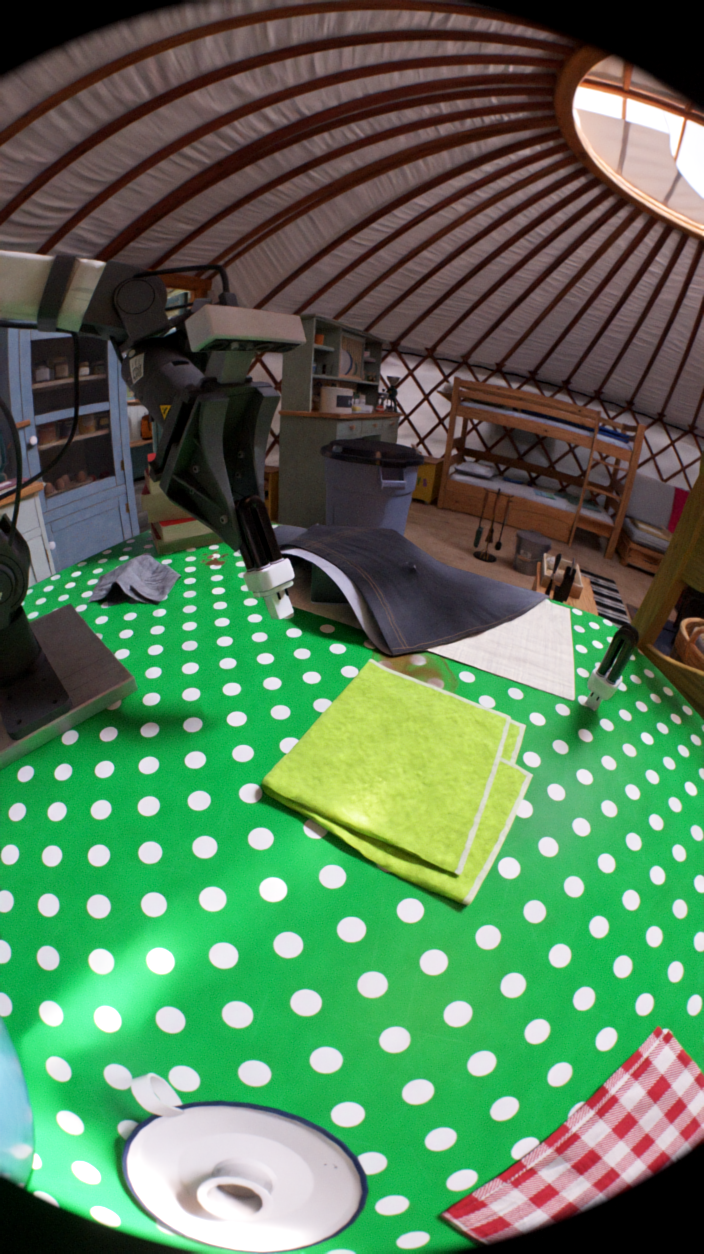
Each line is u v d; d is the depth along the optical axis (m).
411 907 0.206
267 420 0.284
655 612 0.445
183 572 0.570
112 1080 0.085
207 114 0.440
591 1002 0.127
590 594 1.398
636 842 0.223
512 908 0.198
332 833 0.249
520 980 0.153
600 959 0.151
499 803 0.268
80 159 0.415
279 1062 0.117
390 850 0.238
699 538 0.376
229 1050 0.120
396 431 3.332
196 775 0.285
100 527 1.572
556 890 0.204
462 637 0.461
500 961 0.167
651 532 2.622
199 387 0.237
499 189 1.098
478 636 0.465
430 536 2.919
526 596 0.554
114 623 0.450
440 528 3.103
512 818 0.257
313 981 0.163
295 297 2.288
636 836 0.228
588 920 0.179
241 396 0.260
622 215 0.951
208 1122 0.074
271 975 0.165
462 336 3.037
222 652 0.417
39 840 0.211
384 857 0.233
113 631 0.436
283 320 0.225
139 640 0.424
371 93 0.450
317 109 0.531
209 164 0.750
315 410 2.601
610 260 1.411
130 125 0.362
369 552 0.505
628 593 2.402
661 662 0.446
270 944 0.182
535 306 2.285
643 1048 0.080
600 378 3.003
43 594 0.502
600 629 0.499
